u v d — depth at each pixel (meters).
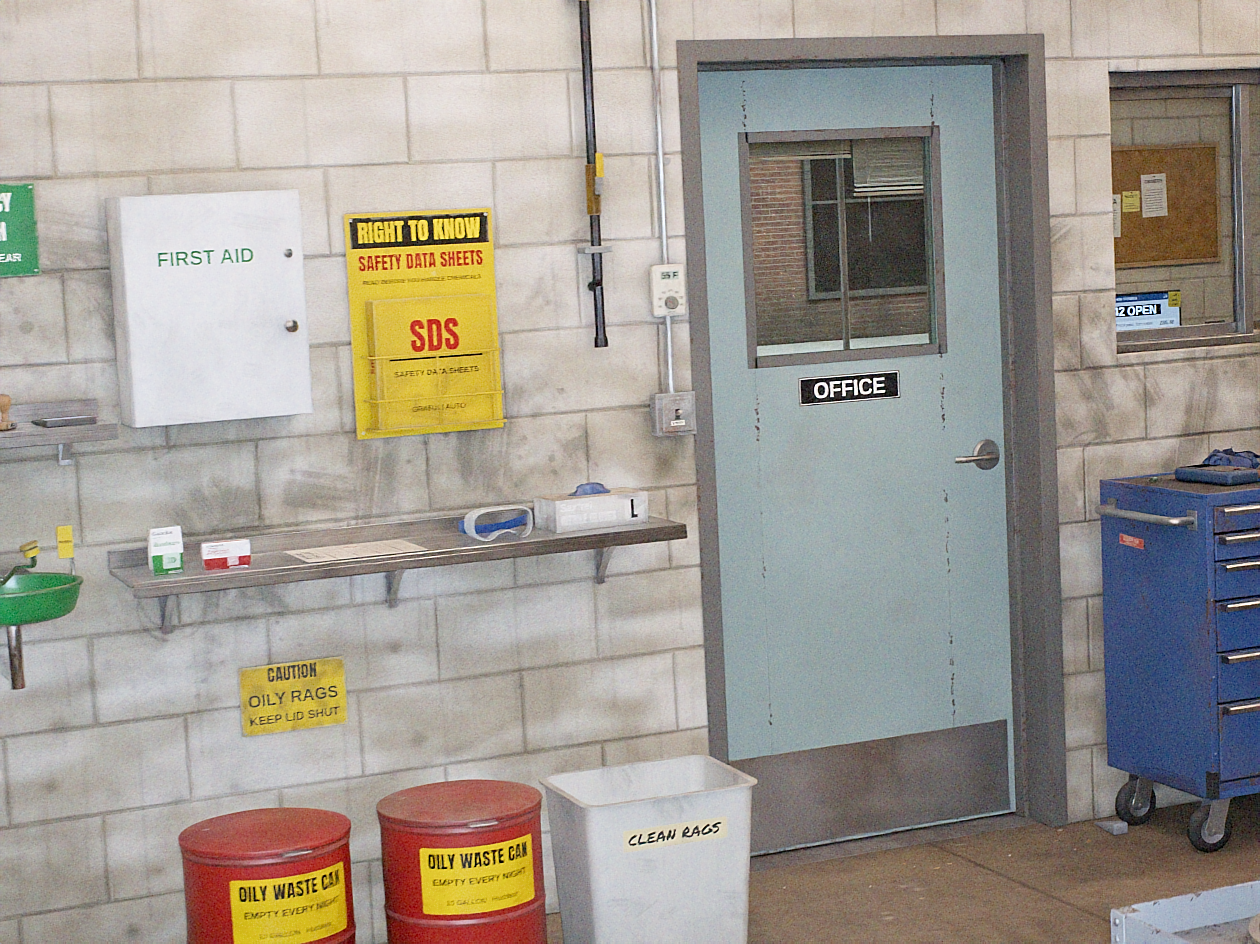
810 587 6.162
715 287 5.984
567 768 5.757
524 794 5.092
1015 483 6.332
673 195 5.750
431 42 5.474
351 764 5.536
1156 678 6.106
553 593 5.707
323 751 5.506
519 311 5.614
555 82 5.605
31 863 5.256
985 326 6.311
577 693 5.753
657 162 5.712
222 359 5.182
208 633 5.374
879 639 6.257
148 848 5.359
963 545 6.338
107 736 5.300
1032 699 6.365
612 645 5.781
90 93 5.174
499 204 5.572
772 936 5.512
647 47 5.693
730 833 5.249
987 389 6.329
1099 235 6.251
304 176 5.379
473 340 5.495
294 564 5.195
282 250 5.216
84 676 5.269
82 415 5.098
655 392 5.772
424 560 5.290
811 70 6.043
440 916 4.967
